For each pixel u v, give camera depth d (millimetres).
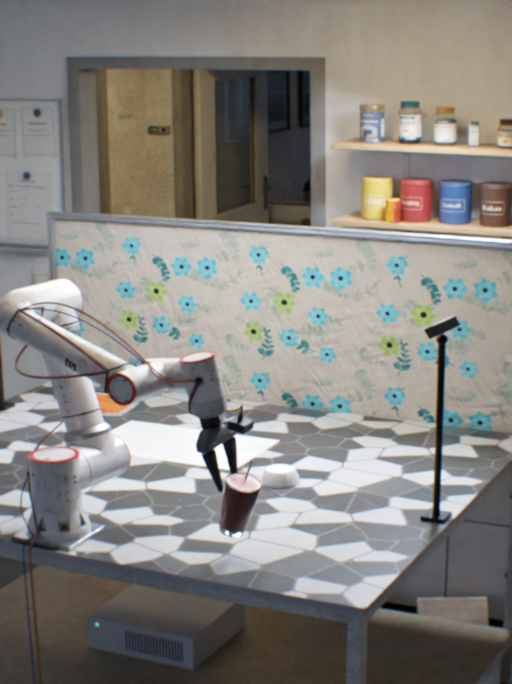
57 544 3173
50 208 5307
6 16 5180
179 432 4044
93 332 4536
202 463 3770
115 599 4125
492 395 3996
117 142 7205
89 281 4490
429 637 4083
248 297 4255
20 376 5598
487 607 4463
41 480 3166
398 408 4137
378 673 3862
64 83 5152
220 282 4283
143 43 4971
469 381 4016
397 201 4528
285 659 3958
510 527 4034
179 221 4266
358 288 4090
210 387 2994
